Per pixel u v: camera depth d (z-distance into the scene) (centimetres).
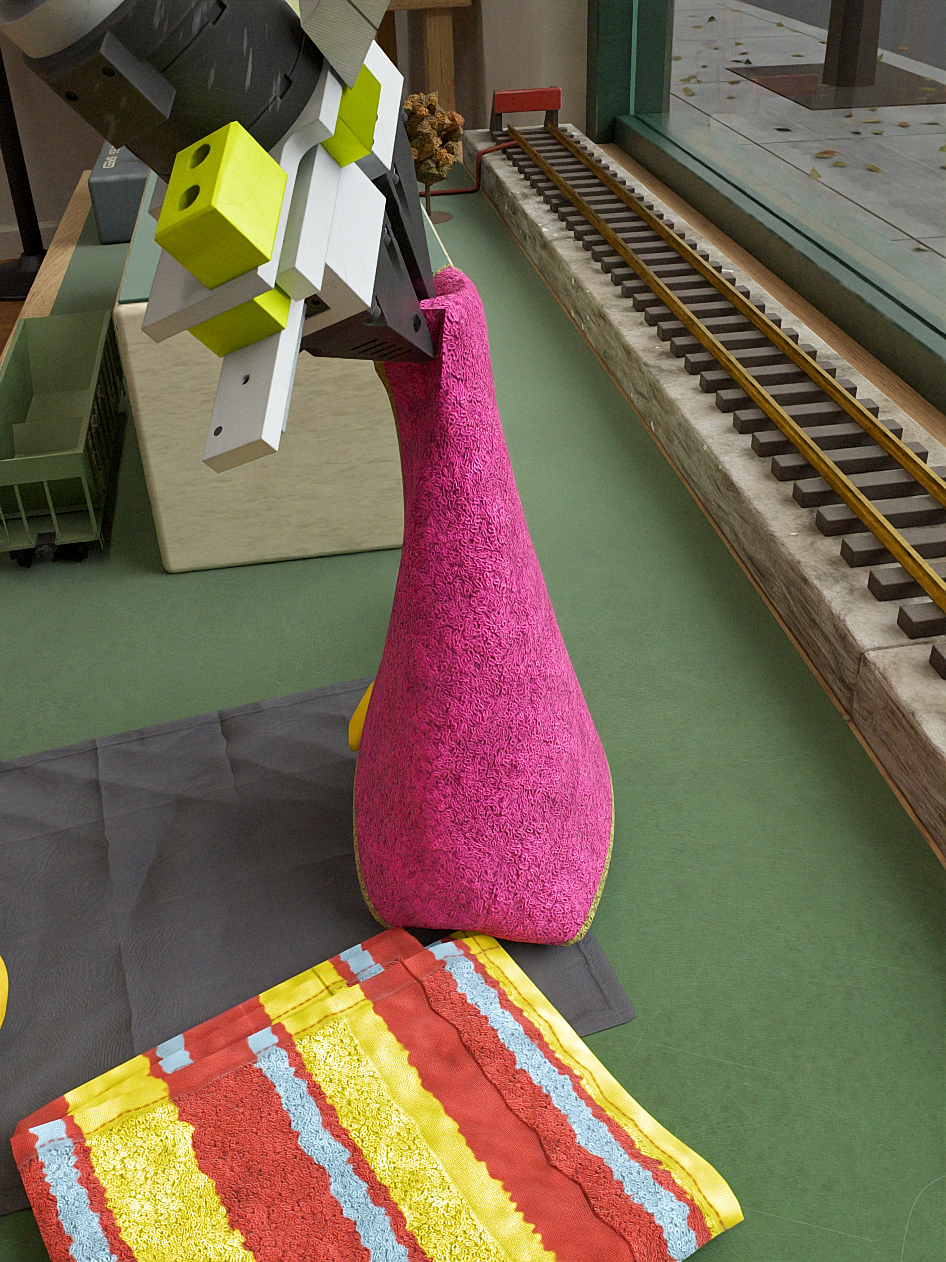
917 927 45.8
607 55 150.5
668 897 47.6
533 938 44.4
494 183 129.8
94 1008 43.8
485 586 41.3
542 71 155.6
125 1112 38.3
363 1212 35.4
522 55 165.4
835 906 46.8
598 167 122.2
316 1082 39.1
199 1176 36.4
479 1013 41.1
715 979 44.1
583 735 46.0
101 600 67.2
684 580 67.0
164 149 30.7
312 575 68.7
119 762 55.3
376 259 33.4
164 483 65.8
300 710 58.2
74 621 65.5
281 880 48.8
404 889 44.4
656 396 80.6
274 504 67.6
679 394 78.4
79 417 77.3
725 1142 38.6
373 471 67.5
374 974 43.2
